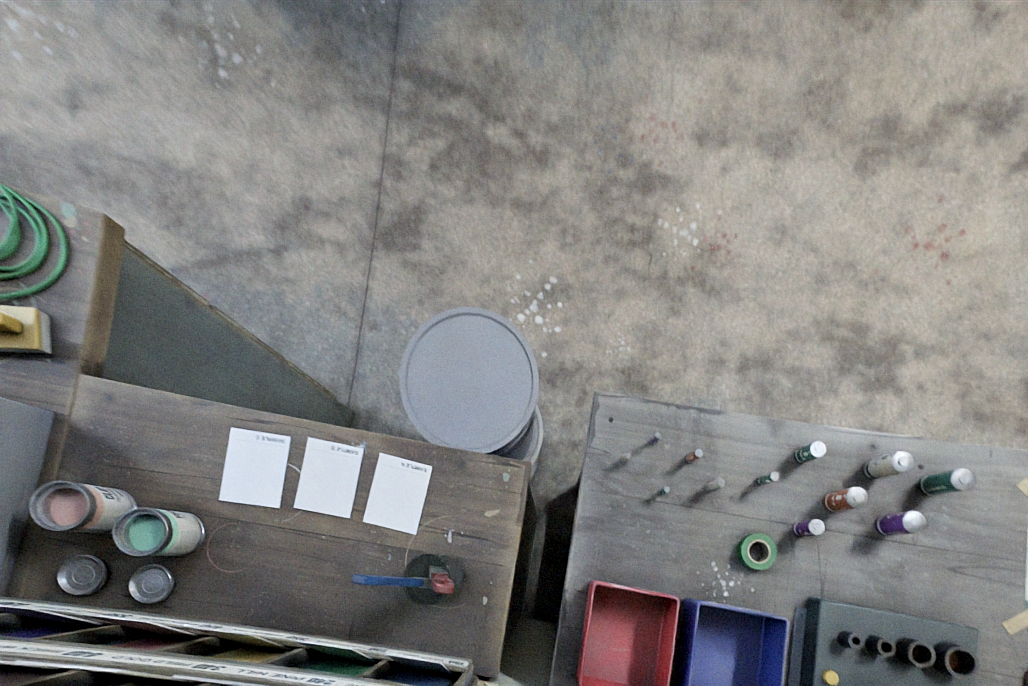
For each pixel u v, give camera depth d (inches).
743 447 32.74
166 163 70.72
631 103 71.74
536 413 53.83
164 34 71.73
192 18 71.90
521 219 70.69
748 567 31.91
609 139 71.43
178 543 30.34
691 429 32.81
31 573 32.01
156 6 71.92
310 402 57.96
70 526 29.60
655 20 72.40
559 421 68.84
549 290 70.06
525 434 43.70
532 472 64.07
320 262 70.10
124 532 29.95
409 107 71.54
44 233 33.13
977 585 32.21
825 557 32.28
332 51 71.88
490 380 39.06
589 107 71.69
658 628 31.76
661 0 72.56
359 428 68.62
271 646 25.99
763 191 71.02
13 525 31.60
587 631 28.96
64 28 71.59
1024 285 70.16
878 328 69.82
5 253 33.01
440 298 69.90
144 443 32.55
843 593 32.13
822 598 32.10
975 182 71.03
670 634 29.61
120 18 71.77
